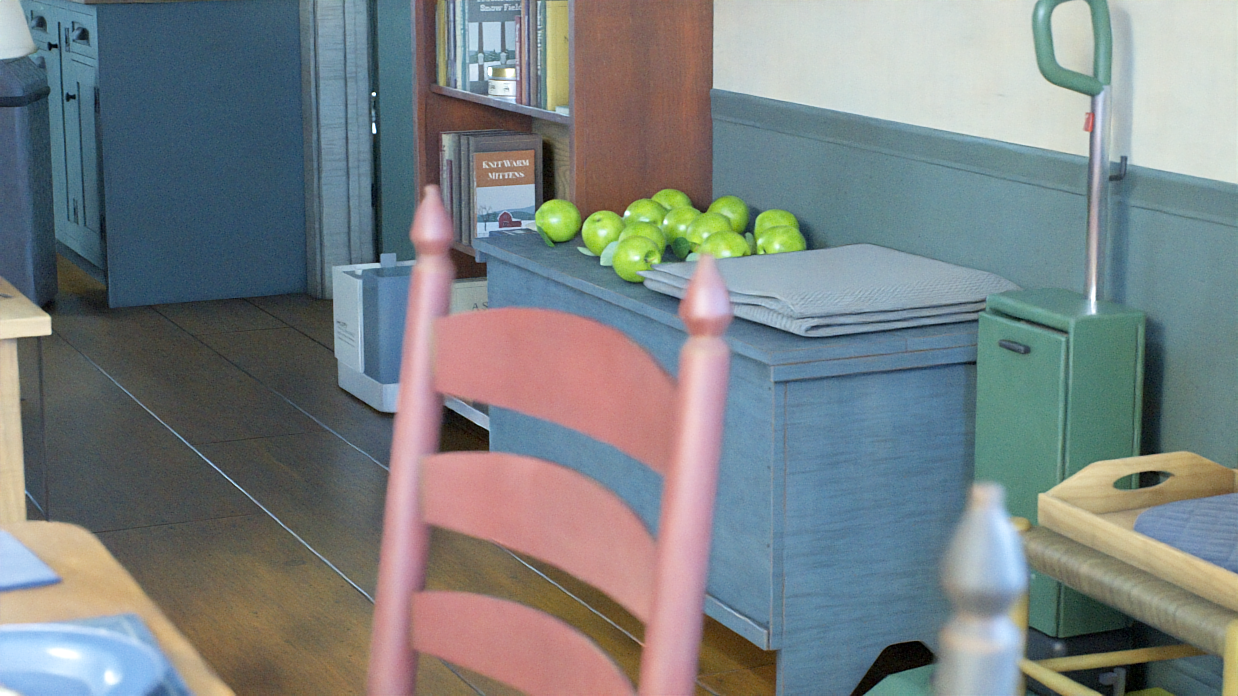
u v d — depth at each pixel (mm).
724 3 4474
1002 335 3306
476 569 4283
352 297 5596
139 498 4771
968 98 3741
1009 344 3268
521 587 4175
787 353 3330
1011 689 896
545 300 4097
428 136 5255
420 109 5224
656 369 1494
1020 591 891
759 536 3434
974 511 888
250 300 6948
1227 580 2577
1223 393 3227
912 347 3415
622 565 1546
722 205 4291
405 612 1754
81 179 7038
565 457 4076
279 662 3786
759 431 3405
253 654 3825
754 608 3468
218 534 4513
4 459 2879
